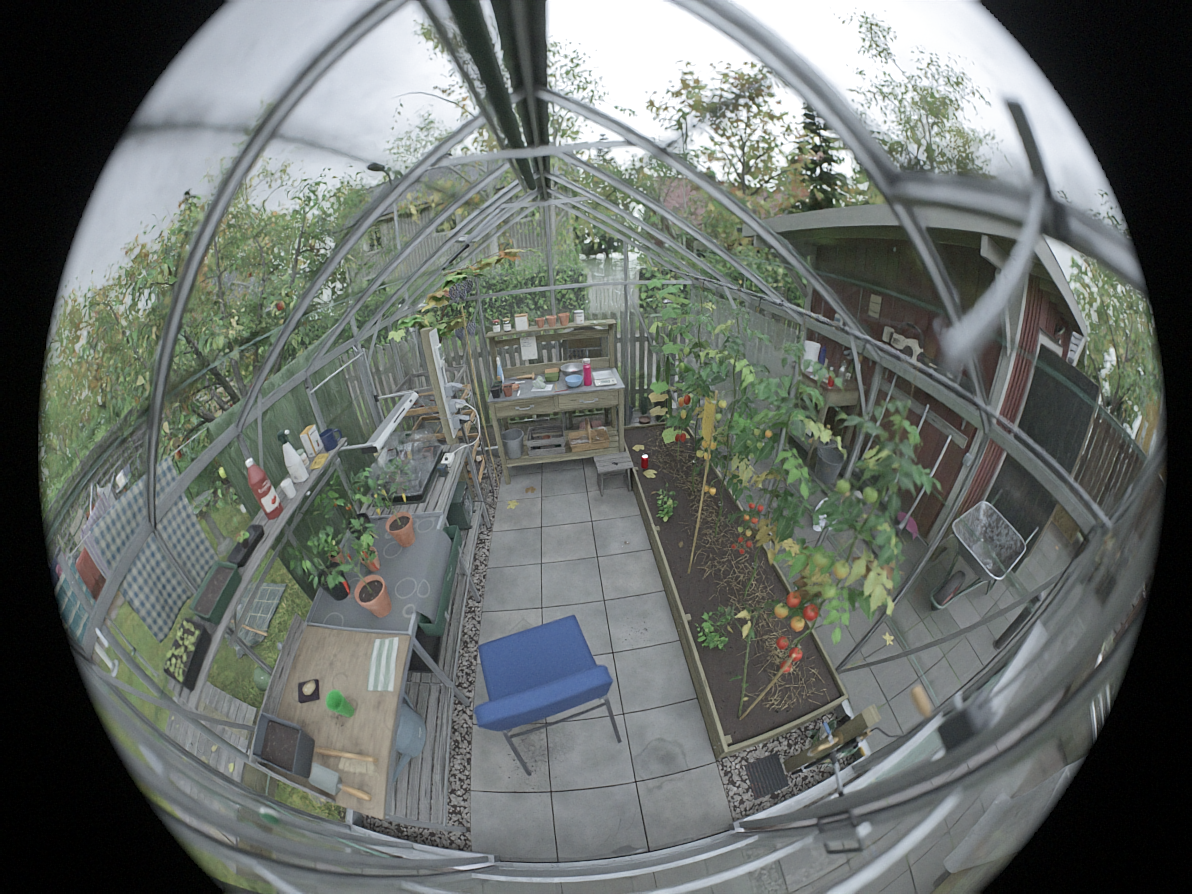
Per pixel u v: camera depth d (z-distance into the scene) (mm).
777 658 1570
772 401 1339
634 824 1035
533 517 2905
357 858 266
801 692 1377
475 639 1939
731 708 1391
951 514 815
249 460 827
